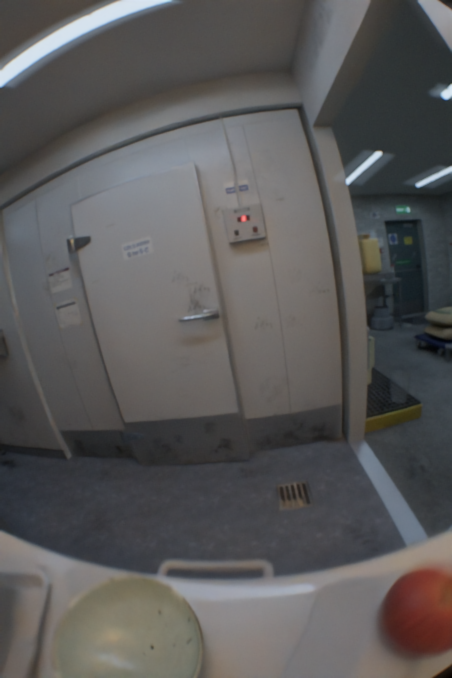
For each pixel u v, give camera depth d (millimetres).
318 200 1235
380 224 3844
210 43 750
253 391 1548
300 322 1415
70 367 1654
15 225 1437
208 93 1081
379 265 1340
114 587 186
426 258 3856
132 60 774
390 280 3527
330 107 865
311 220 1268
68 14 378
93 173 1308
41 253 1470
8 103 715
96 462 1780
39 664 85
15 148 1104
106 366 1513
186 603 162
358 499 1029
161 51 757
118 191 1243
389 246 4094
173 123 1152
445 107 1013
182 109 1122
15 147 1095
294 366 1482
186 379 1474
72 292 1514
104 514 1225
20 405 1766
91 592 171
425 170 2418
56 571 228
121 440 1761
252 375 1523
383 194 3688
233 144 1201
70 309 1543
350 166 2532
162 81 993
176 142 1225
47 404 1771
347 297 1274
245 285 1397
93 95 949
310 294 1370
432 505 794
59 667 76
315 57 679
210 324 1379
